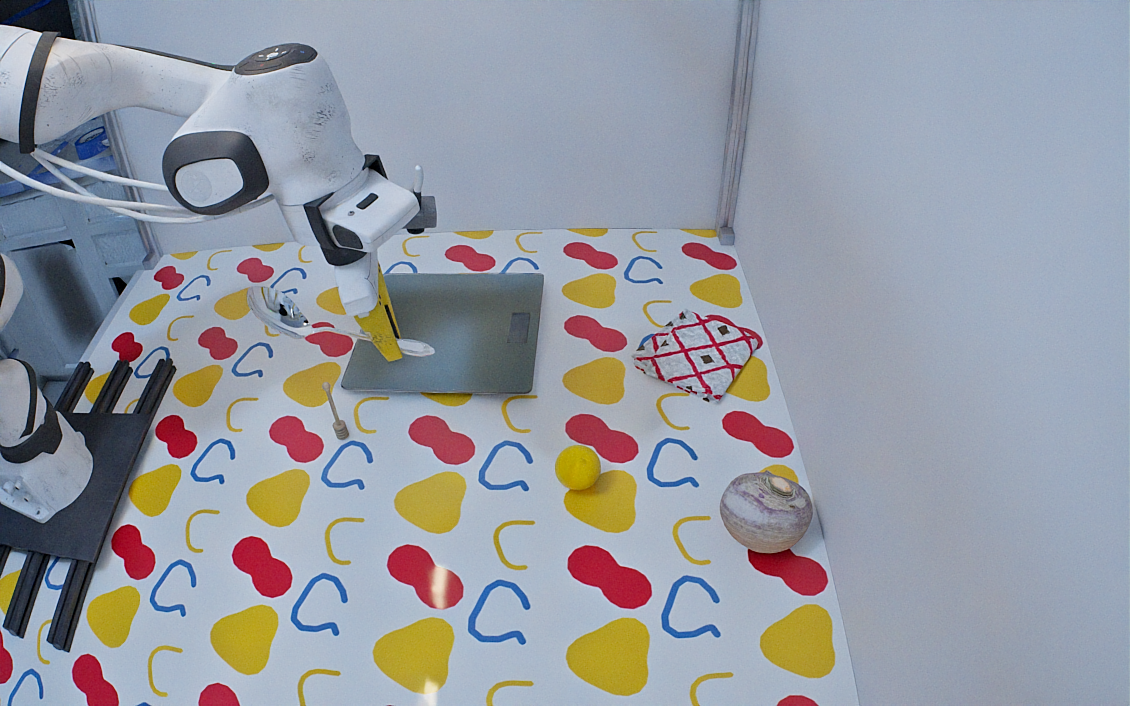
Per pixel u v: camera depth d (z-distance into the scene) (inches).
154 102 21.63
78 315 71.92
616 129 48.91
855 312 30.37
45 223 60.83
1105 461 13.18
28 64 15.77
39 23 83.57
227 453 38.27
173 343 45.60
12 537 30.65
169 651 28.59
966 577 19.90
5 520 31.46
